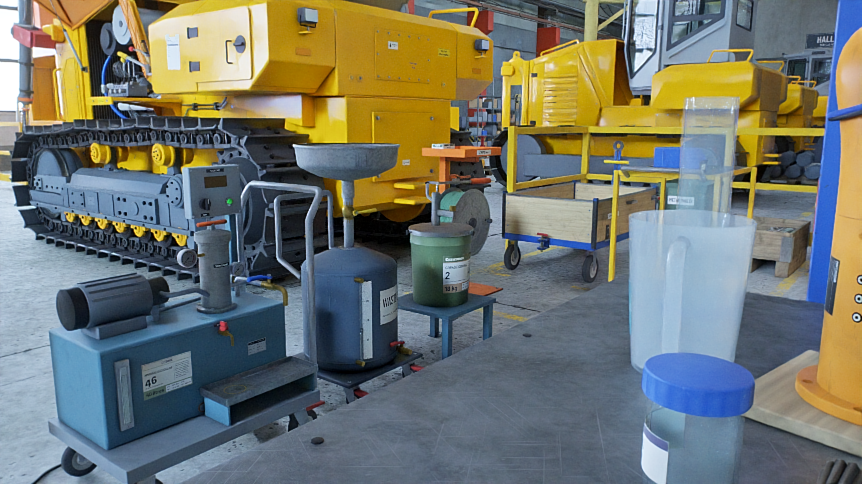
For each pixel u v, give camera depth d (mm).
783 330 761
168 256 4999
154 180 4925
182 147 4633
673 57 9292
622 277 1017
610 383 605
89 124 5221
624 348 699
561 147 10719
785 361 662
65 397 1994
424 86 4864
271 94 4510
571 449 483
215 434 1971
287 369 2283
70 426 2003
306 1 3919
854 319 504
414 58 4727
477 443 491
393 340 2699
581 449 483
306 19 3810
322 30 4026
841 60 507
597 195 5720
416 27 4718
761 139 9073
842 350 515
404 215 5600
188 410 2058
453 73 5128
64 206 5815
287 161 4103
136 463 1800
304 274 2610
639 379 615
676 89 8874
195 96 5290
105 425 1851
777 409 522
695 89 8722
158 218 4825
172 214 4712
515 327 768
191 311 2201
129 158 6087
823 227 907
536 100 10823
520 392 584
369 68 4386
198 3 4238
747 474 450
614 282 985
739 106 8578
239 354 2189
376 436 502
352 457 470
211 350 2100
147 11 5967
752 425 522
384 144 2776
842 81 502
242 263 2256
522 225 4863
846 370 513
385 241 6069
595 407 554
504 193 4917
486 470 454
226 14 3894
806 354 646
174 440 1930
